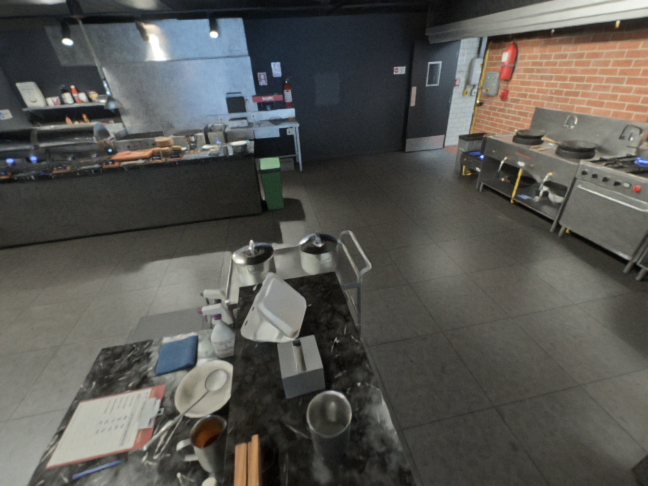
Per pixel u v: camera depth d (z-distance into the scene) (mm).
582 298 2494
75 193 3582
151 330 1599
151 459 938
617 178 2628
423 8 4937
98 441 990
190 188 3818
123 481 892
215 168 3751
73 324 2565
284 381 814
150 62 4998
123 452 960
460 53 5885
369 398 844
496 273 2836
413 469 1529
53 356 2281
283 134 6023
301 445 750
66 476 911
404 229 3655
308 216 4112
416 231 3597
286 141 6106
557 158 3161
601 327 2228
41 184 3460
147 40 3920
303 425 791
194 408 1044
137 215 3866
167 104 5362
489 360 2043
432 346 2167
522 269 2865
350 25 5291
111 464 924
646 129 2898
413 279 2828
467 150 4979
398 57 5708
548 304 2457
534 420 1698
